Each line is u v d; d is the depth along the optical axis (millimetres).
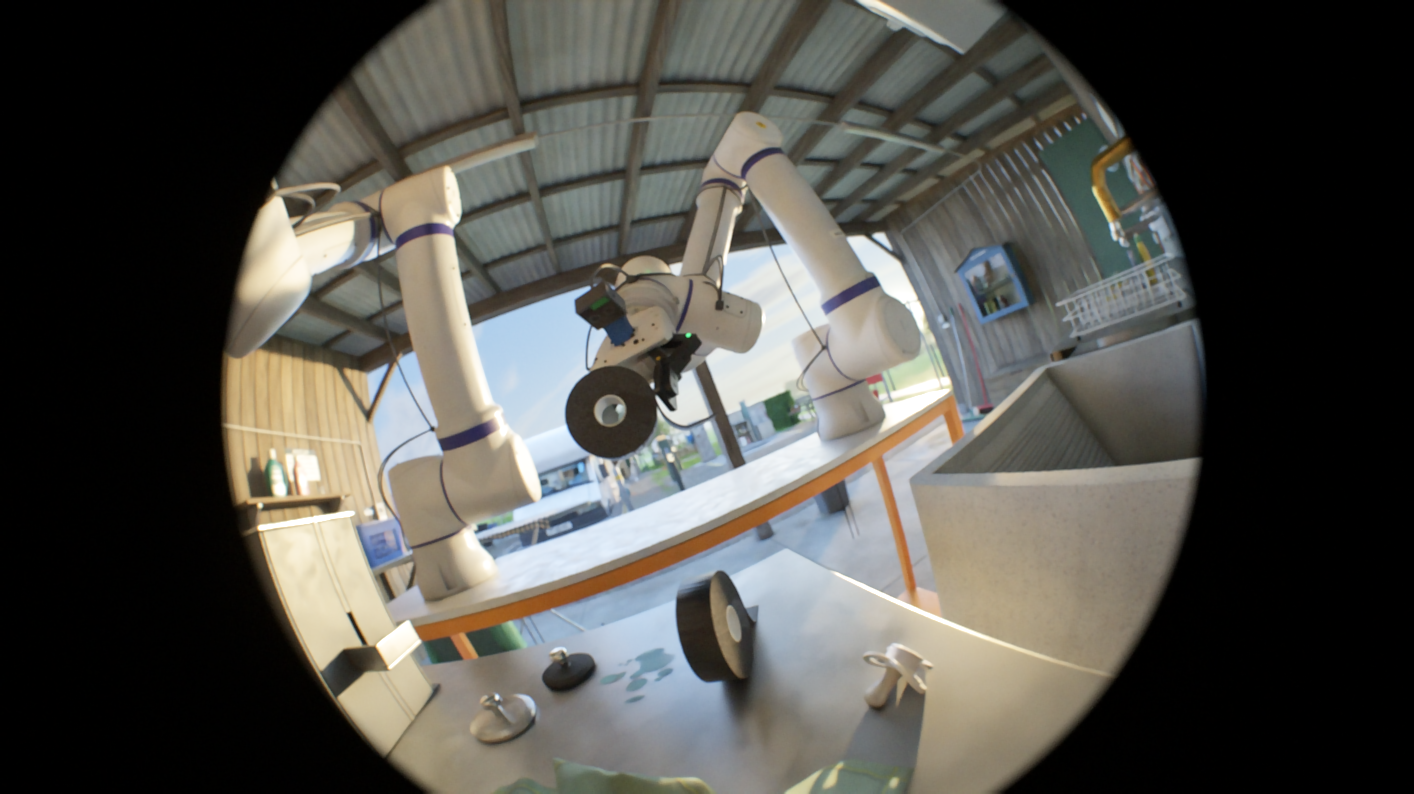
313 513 1055
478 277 2039
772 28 910
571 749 135
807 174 2503
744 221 2946
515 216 1806
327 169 586
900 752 84
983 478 336
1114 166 699
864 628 195
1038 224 1933
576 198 1903
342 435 1578
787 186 685
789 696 157
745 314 548
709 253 727
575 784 89
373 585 199
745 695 170
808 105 1556
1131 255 607
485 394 576
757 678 185
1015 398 547
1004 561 298
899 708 112
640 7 686
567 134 1302
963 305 3131
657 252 2858
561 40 729
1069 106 1076
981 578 337
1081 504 195
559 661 231
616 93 1106
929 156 2348
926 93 1306
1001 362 2879
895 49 925
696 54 1024
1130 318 454
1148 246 806
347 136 532
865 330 675
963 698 96
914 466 2758
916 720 99
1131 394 388
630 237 2797
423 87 597
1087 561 183
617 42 839
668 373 320
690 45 950
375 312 1824
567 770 98
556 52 778
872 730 106
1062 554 216
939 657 133
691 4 714
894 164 2328
